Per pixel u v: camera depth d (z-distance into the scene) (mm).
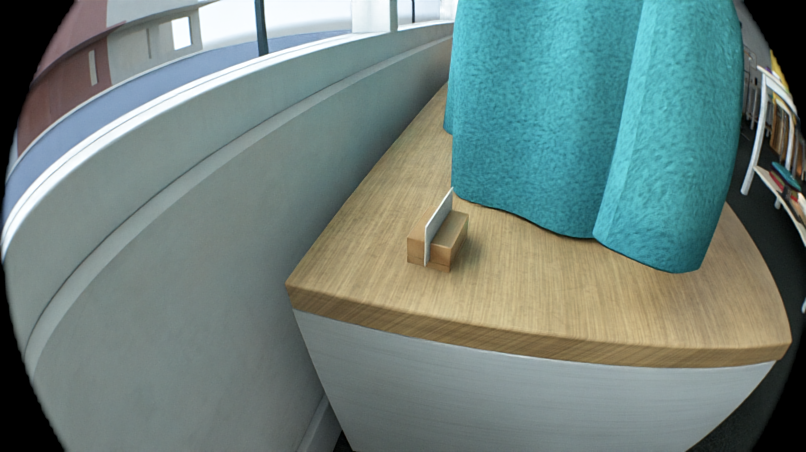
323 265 309
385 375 336
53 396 89
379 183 430
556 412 308
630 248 203
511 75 302
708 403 251
